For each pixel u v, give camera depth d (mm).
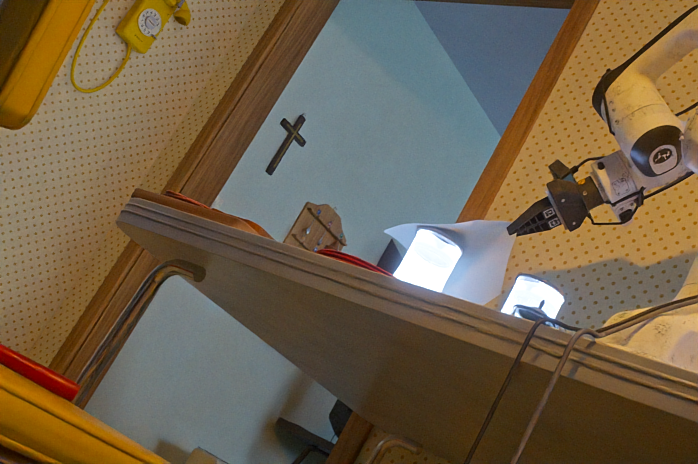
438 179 4233
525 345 898
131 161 3013
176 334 3304
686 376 844
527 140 2320
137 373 3214
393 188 4012
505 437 1360
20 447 773
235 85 3039
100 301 2812
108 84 2875
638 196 1565
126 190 3022
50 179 2816
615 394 871
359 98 3736
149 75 2993
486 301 1558
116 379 3154
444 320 1010
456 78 4171
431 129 4118
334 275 1124
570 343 873
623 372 876
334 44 3569
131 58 2931
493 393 1137
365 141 3817
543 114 2337
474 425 1403
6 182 2715
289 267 1170
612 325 966
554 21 3477
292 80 3450
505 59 3883
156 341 3245
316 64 3522
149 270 2895
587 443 1116
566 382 921
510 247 1616
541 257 2121
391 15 3769
